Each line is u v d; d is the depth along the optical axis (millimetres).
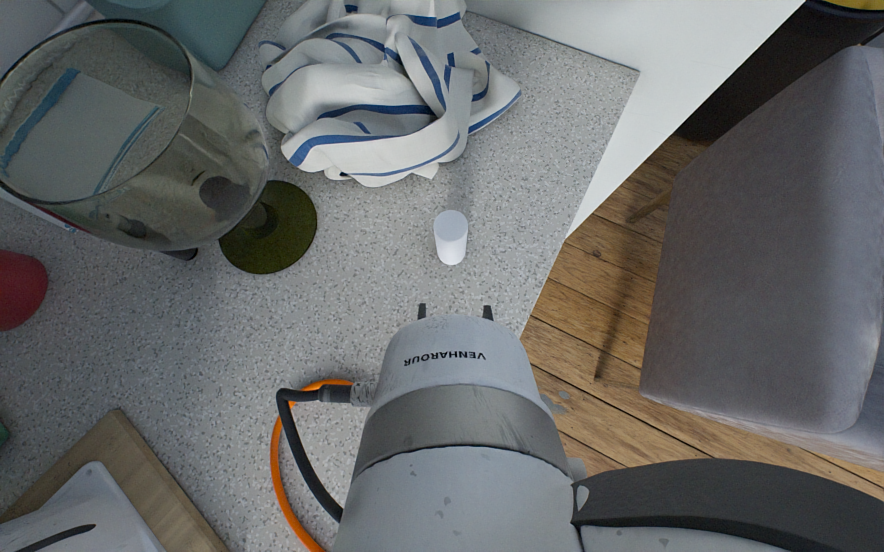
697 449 1065
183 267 305
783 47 900
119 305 299
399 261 296
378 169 275
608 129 318
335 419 267
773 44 906
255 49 361
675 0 271
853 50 532
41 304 302
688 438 1056
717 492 50
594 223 1240
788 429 458
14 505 253
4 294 276
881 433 402
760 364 512
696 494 52
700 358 633
